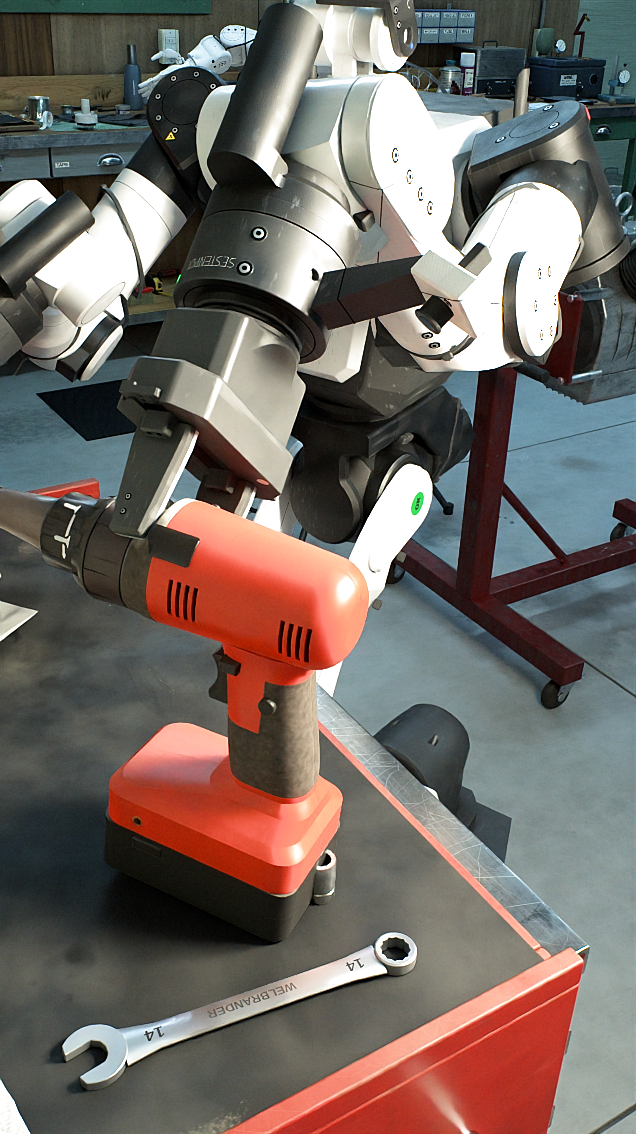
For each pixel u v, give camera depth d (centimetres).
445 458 140.1
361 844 65.7
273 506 134.7
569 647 264.7
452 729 179.2
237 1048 53.2
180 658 82.3
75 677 79.7
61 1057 52.5
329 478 128.1
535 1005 56.2
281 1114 49.0
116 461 351.9
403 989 56.5
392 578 286.7
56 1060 52.3
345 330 114.2
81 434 369.6
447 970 57.7
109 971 57.0
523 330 80.1
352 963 57.1
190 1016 54.1
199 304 58.2
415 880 63.3
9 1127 48.6
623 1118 157.2
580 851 203.9
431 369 83.2
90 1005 55.1
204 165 63.5
